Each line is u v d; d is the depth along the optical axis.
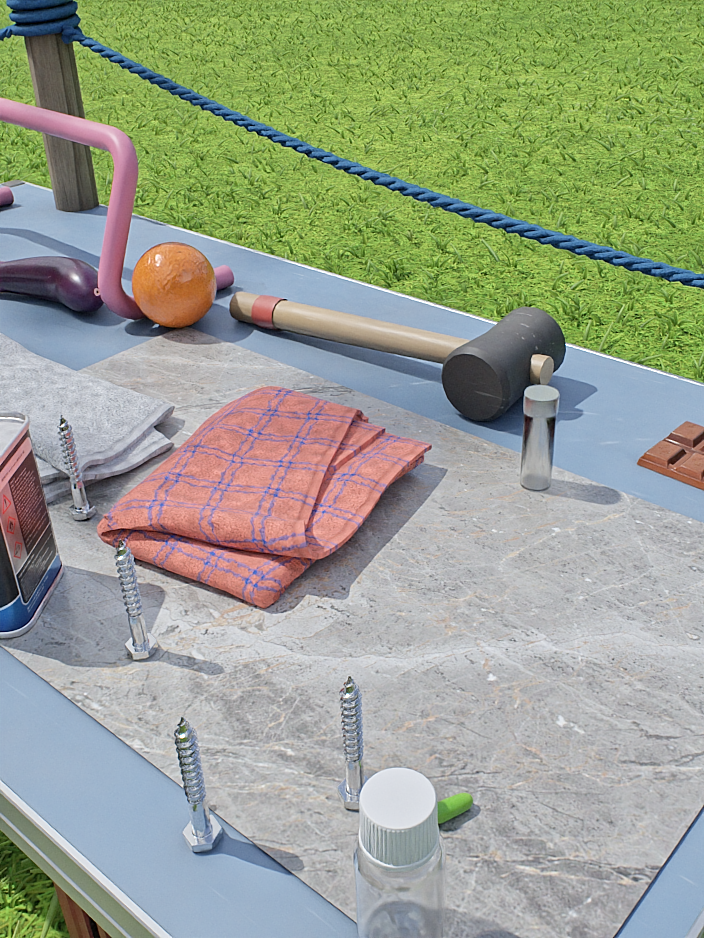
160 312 0.898
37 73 1.165
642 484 0.692
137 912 0.422
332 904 0.424
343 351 0.886
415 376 0.841
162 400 0.782
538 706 0.515
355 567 0.618
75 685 0.537
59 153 1.213
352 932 0.413
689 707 0.512
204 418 0.785
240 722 0.511
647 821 0.453
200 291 0.899
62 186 1.235
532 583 0.600
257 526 0.591
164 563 0.608
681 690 0.522
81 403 0.756
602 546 0.630
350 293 1.000
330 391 0.818
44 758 0.496
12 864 1.166
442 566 0.617
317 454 0.677
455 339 0.806
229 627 0.573
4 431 0.562
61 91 1.176
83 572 0.621
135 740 0.502
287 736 0.502
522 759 0.486
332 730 0.505
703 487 0.683
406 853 0.361
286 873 0.437
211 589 0.603
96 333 0.933
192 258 0.896
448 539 0.640
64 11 1.131
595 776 0.476
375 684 0.531
